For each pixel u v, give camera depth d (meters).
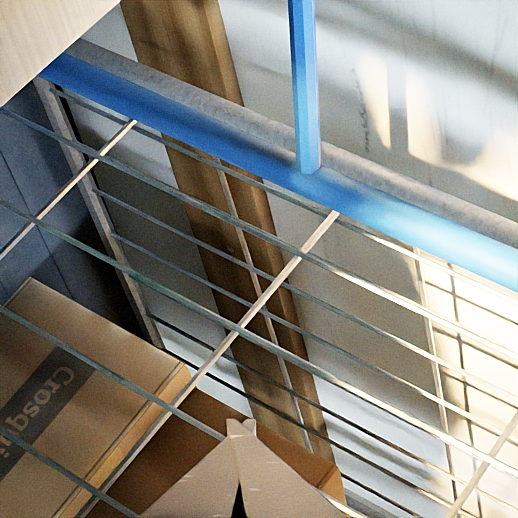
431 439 1.555
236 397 1.831
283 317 1.514
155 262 1.679
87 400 1.282
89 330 1.337
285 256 1.457
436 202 0.991
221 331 1.704
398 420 1.573
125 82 0.938
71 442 1.253
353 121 1.200
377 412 1.592
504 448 1.462
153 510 0.196
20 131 1.304
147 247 1.662
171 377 1.287
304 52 0.798
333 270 0.970
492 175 1.132
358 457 1.457
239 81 1.268
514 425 0.870
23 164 1.325
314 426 1.682
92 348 1.322
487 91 1.059
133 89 0.930
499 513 1.586
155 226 1.605
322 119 1.228
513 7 0.975
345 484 1.815
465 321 1.324
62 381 1.301
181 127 0.905
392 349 1.457
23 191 1.337
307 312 1.519
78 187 1.413
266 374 1.657
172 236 1.596
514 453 1.456
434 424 1.523
